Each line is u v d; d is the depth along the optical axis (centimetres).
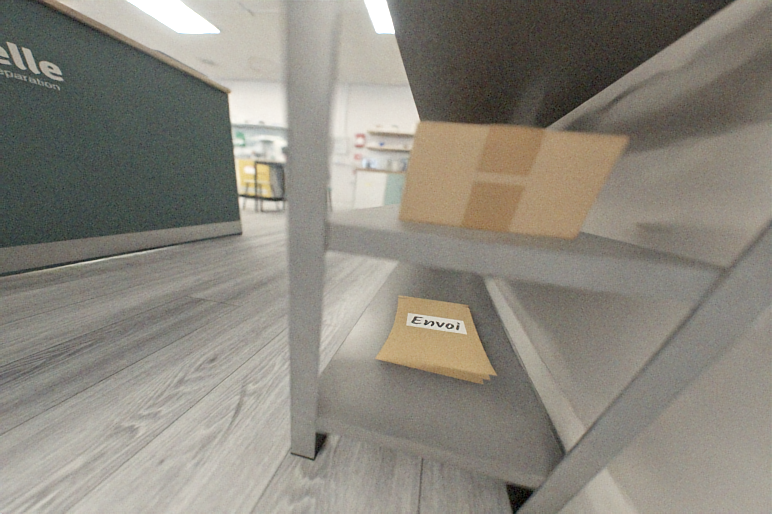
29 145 71.2
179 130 108.2
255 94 422.3
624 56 31.0
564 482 25.3
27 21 65.9
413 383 37.0
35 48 68.1
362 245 19.4
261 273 98.1
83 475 29.5
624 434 21.3
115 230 95.2
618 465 27.7
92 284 75.4
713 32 29.6
